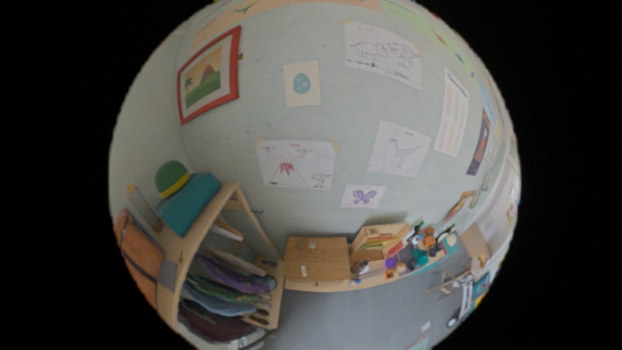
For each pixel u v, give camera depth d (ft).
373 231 1.615
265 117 1.035
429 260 1.535
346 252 1.830
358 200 1.675
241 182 1.592
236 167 1.428
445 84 0.423
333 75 0.764
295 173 1.440
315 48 0.585
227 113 0.967
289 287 1.630
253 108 0.966
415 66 0.479
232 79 0.679
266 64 0.677
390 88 0.750
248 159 1.347
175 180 0.630
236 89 0.776
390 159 1.235
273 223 2.215
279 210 1.922
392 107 0.872
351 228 2.187
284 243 2.855
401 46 0.368
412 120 0.903
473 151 0.766
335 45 0.548
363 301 2.415
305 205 1.797
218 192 1.174
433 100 0.659
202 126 1.018
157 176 0.426
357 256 2.183
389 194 1.589
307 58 0.660
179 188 0.682
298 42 0.536
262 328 1.323
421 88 0.617
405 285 2.441
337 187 1.548
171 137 0.823
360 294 2.701
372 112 0.946
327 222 2.062
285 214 1.980
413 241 1.929
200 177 0.945
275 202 1.802
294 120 1.060
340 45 0.542
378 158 1.245
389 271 1.675
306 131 1.128
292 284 1.693
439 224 2.492
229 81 0.686
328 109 0.979
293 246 1.960
